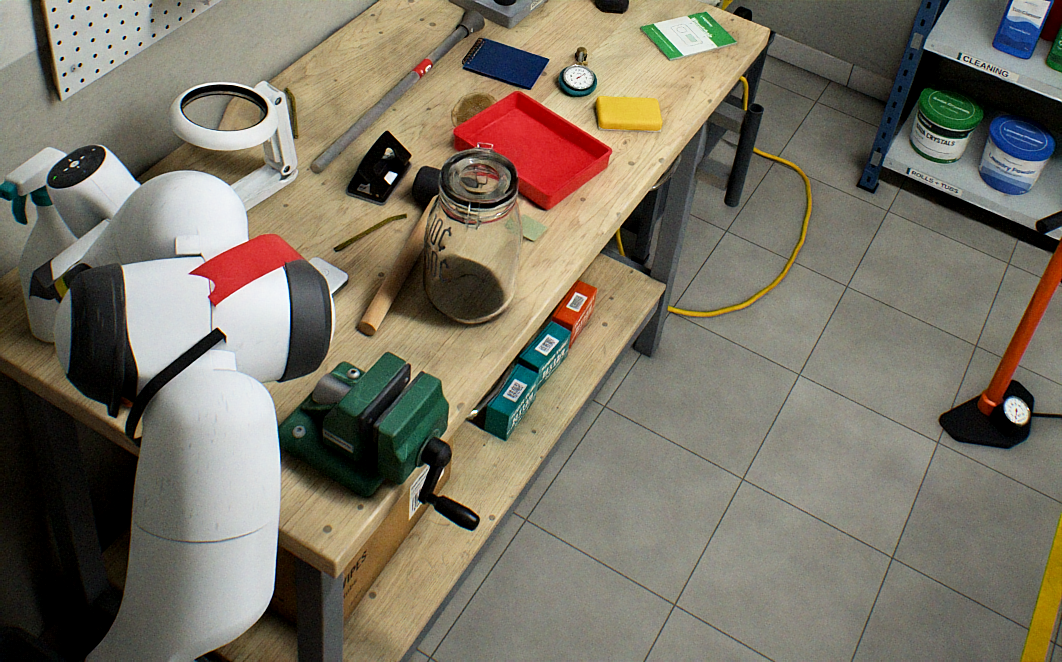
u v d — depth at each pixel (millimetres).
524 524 2475
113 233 1152
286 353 1027
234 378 968
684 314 2961
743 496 2589
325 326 1042
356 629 2013
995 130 3229
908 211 3359
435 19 2247
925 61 3553
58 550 2058
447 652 2252
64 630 2151
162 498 928
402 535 2126
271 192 1839
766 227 3241
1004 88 3533
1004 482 2698
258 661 1953
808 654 2334
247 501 942
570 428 2458
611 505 2533
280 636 1989
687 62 2238
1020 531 2605
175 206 1065
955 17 3184
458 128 1962
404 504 2079
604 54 2226
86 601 1998
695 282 3054
